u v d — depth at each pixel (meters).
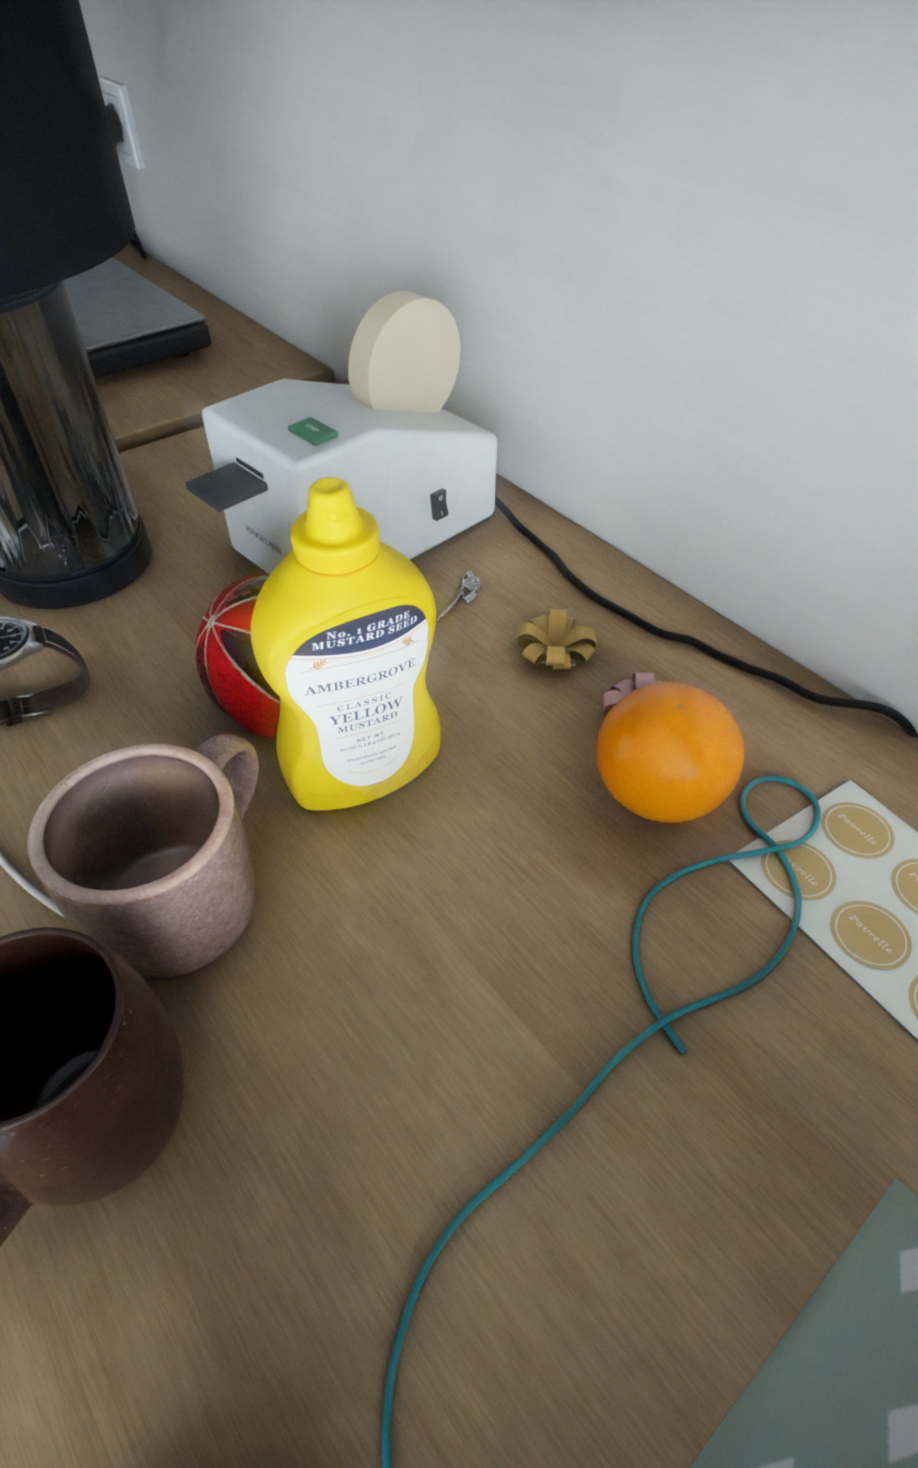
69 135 0.415
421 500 0.611
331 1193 0.344
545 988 0.406
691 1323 0.314
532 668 0.565
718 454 0.546
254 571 0.640
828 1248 0.331
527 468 0.709
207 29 0.788
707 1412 0.296
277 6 0.692
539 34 0.509
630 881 0.448
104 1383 0.301
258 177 0.836
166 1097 0.320
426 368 0.606
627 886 0.446
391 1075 0.377
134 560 0.621
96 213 0.444
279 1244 0.331
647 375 0.563
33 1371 0.304
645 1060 0.382
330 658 0.395
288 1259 0.328
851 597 0.516
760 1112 0.366
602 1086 0.374
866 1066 0.380
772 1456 0.288
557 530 0.679
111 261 0.997
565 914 0.434
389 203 0.694
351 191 0.727
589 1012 0.398
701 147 0.461
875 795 0.489
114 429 0.797
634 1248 0.331
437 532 0.644
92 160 0.434
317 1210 0.340
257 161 0.824
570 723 0.529
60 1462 0.287
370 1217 0.338
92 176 0.436
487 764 0.505
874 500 0.475
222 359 0.906
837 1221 0.337
